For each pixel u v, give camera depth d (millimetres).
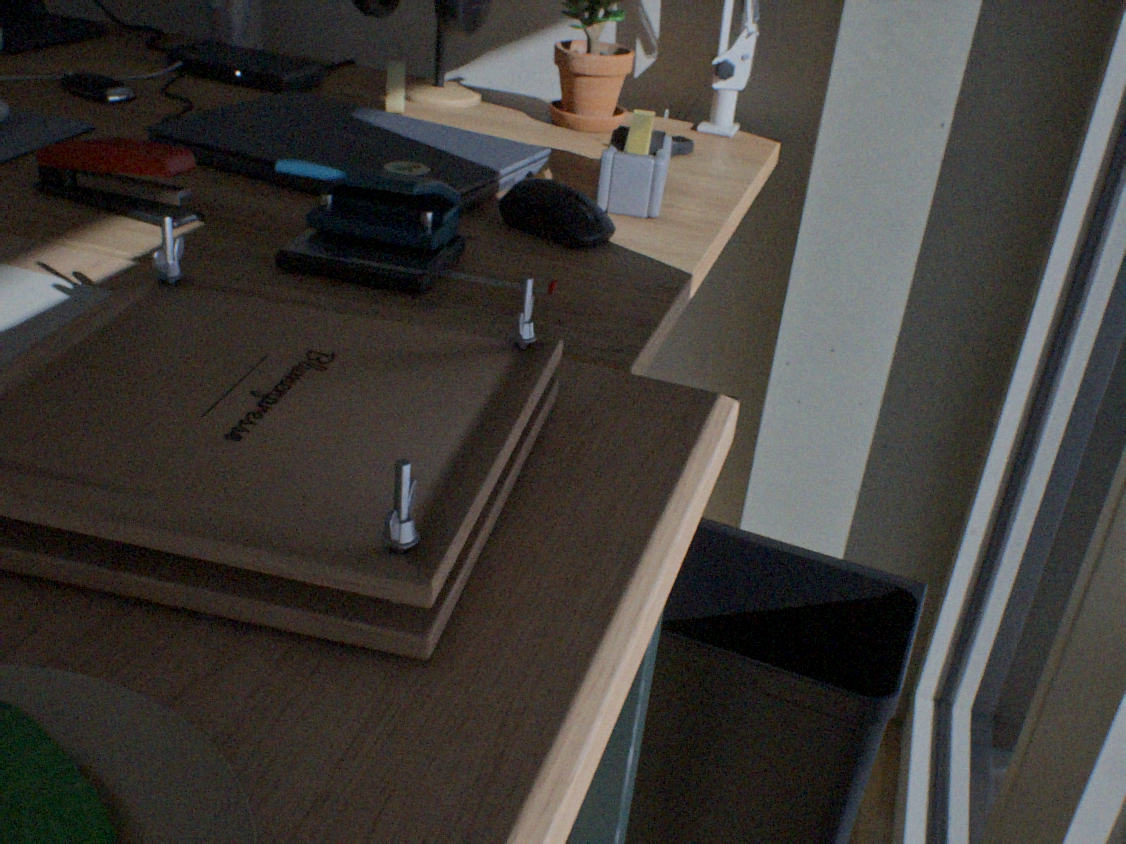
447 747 440
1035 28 1220
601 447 652
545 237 997
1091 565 736
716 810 1029
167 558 499
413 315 681
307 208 1012
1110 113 1177
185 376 586
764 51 1398
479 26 1298
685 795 1036
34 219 928
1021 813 777
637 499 608
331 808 409
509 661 486
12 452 508
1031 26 1221
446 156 1104
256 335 636
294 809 407
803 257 1396
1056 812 688
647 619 527
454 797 419
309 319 661
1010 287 1338
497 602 520
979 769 1420
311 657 477
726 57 1354
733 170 1248
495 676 477
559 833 423
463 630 501
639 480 625
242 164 1065
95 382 571
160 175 919
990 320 1361
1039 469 1349
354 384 598
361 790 417
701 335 1576
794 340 1443
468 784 425
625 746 797
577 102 1321
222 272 870
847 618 1093
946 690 1510
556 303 880
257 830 397
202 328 636
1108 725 616
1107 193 1204
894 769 1539
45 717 410
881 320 1400
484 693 468
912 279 1368
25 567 496
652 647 768
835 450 1489
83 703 416
